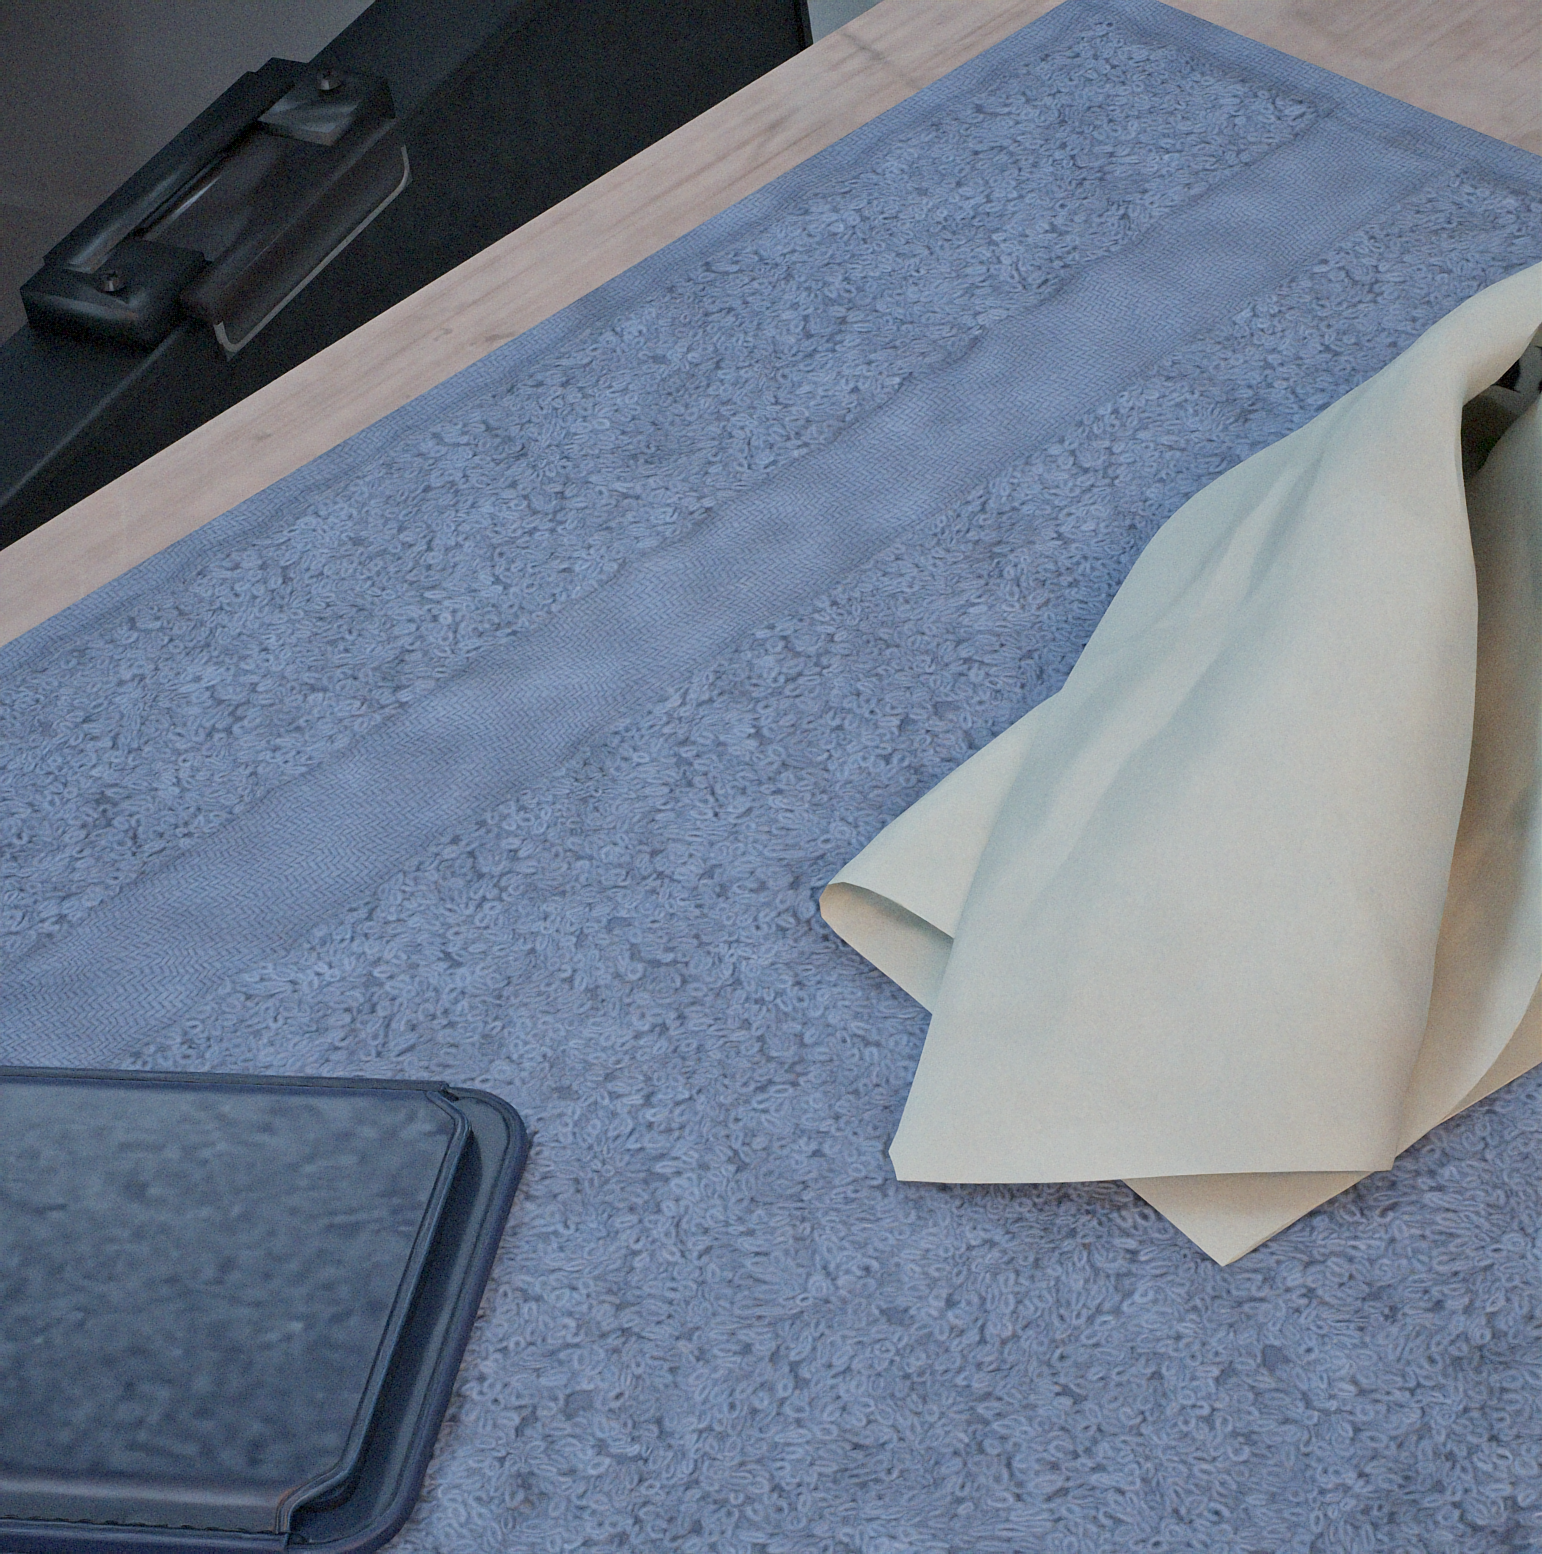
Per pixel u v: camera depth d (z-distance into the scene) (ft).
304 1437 1.386
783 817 1.621
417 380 1.904
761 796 1.632
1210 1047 1.423
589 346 1.882
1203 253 1.874
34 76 5.190
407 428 1.852
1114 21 2.031
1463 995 1.479
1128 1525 1.341
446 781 1.664
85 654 1.758
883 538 1.747
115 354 3.827
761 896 1.588
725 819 1.625
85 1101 1.521
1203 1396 1.377
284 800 1.668
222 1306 1.434
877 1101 1.498
